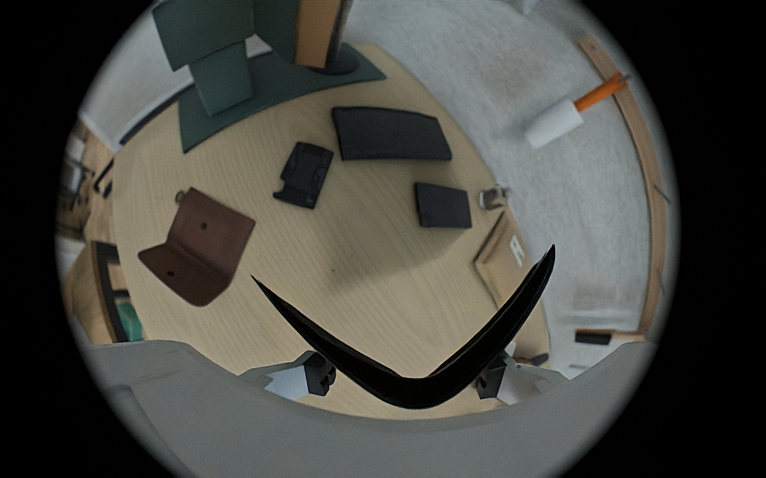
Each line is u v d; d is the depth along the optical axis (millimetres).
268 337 183
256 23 104
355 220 242
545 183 261
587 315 226
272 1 86
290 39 168
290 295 202
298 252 214
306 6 123
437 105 346
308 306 205
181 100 176
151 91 312
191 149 185
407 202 269
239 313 178
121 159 123
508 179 336
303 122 246
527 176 291
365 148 244
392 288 239
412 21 249
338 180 245
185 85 454
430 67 317
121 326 93
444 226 270
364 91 293
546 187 262
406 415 204
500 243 292
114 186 116
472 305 273
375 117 261
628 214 103
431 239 270
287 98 239
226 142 206
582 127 139
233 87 177
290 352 187
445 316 255
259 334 180
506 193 261
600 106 86
